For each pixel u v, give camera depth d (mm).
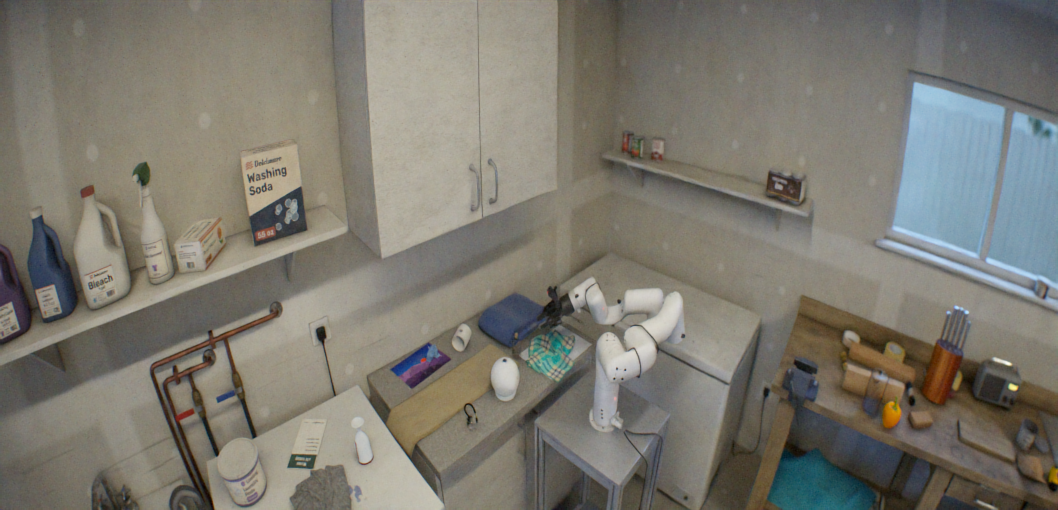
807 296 2042
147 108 921
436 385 1670
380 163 1277
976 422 1137
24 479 583
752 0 1997
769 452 1729
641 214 2785
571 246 2680
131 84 868
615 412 1552
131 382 945
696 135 2399
